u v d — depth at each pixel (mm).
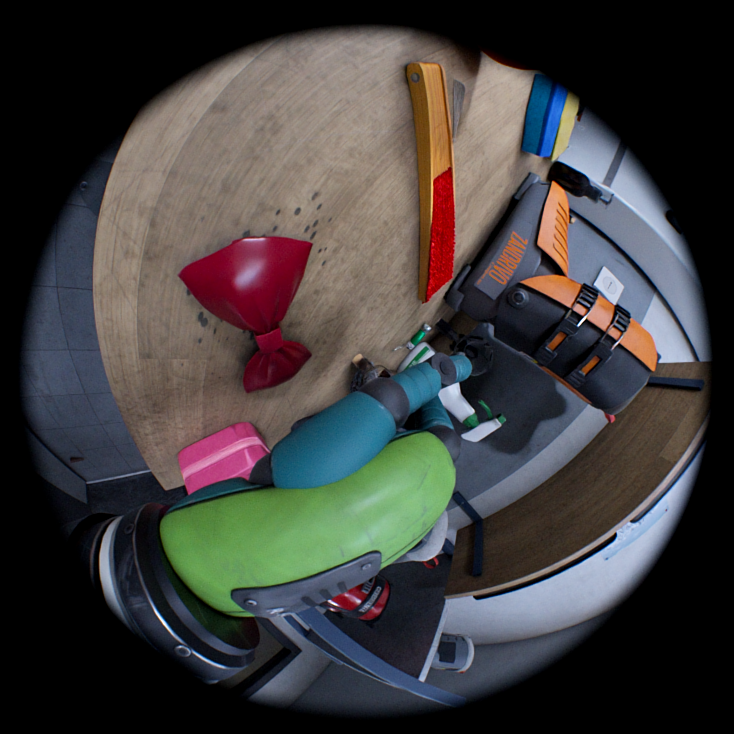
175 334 63
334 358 196
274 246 63
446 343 411
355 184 66
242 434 150
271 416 194
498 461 364
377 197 79
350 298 140
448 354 409
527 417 330
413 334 306
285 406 200
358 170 60
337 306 138
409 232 118
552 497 226
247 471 138
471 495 395
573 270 234
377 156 56
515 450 342
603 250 163
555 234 113
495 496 358
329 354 183
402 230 112
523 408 337
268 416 189
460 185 96
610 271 164
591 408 230
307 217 69
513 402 351
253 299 69
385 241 113
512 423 351
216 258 50
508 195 135
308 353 148
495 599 269
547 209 105
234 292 61
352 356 220
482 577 189
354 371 258
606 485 118
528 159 83
